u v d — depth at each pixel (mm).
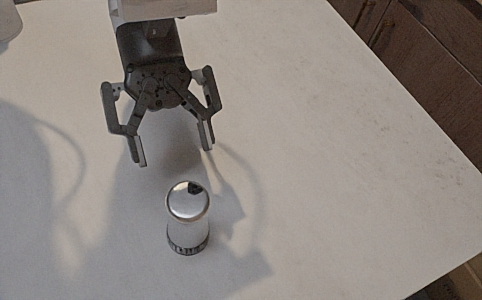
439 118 1003
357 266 549
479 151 924
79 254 517
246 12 827
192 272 520
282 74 739
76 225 538
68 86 668
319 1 876
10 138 601
